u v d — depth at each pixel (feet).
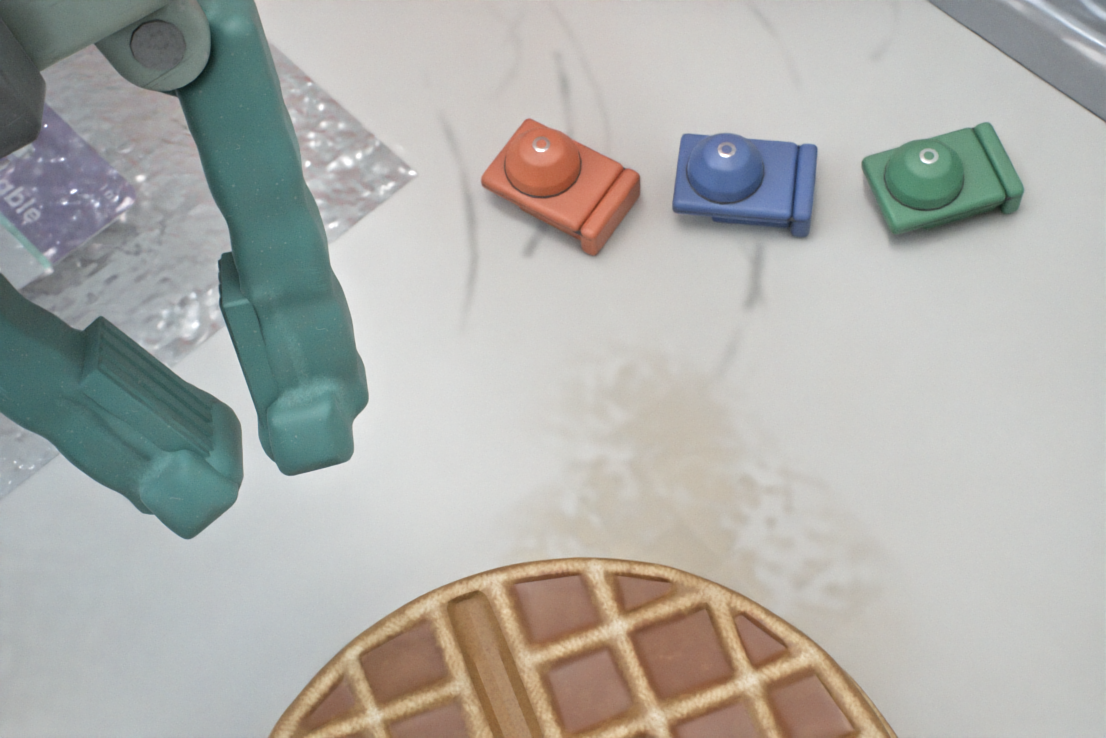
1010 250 1.974
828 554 1.827
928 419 1.889
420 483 1.877
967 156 1.978
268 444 1.281
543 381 1.924
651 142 2.053
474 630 1.680
